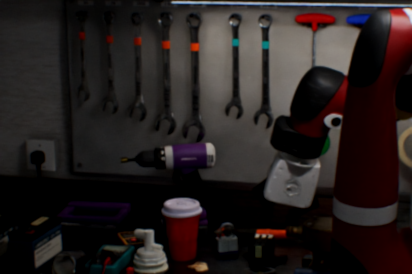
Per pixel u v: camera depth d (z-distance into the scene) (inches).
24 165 121.94
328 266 86.05
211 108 113.01
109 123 116.86
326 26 107.49
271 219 113.81
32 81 119.34
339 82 83.00
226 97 112.25
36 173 121.71
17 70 119.59
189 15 109.91
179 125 114.49
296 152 85.27
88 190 119.47
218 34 111.02
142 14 111.80
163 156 108.33
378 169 69.58
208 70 112.19
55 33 117.25
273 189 87.44
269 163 113.10
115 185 118.35
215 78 112.16
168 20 112.30
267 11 108.97
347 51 108.08
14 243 101.74
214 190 115.02
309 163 86.43
